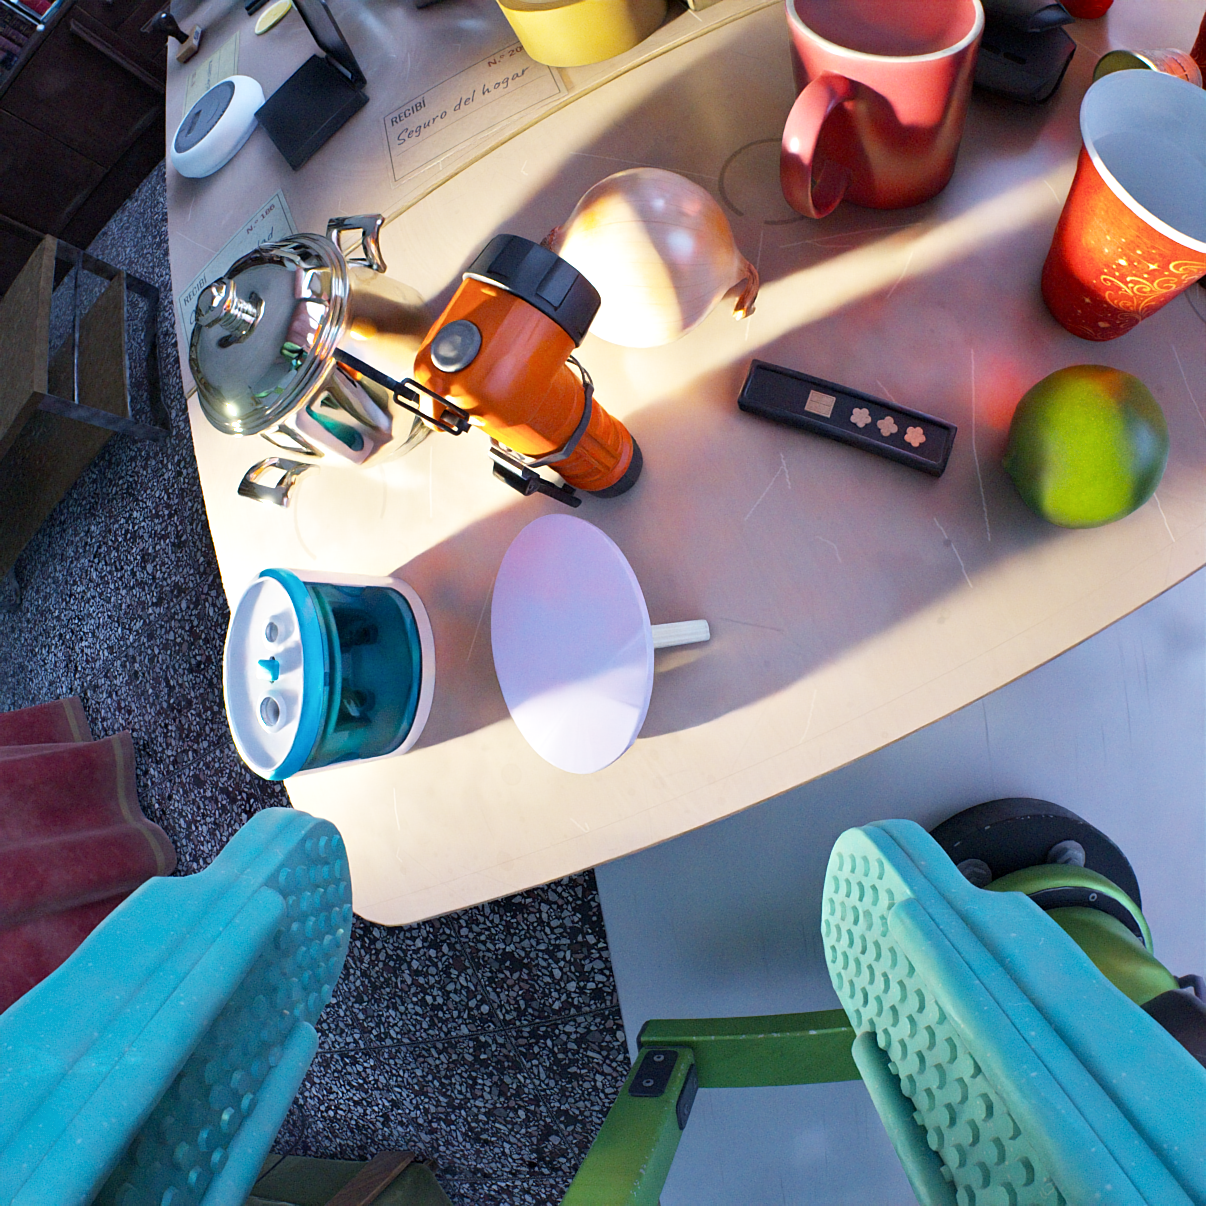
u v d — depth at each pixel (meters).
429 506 0.326
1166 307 0.215
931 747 0.370
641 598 0.235
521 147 0.327
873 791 0.380
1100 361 0.227
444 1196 1.009
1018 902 0.059
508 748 0.304
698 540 0.282
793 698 0.265
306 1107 1.250
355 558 0.340
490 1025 1.100
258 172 0.409
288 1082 0.057
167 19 0.444
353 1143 1.199
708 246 0.225
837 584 0.262
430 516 0.326
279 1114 0.052
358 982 1.204
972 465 0.246
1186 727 0.313
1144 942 0.233
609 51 0.308
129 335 1.659
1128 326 0.204
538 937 1.080
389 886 0.322
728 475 0.279
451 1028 1.126
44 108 1.263
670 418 0.289
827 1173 0.357
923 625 0.249
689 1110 0.279
